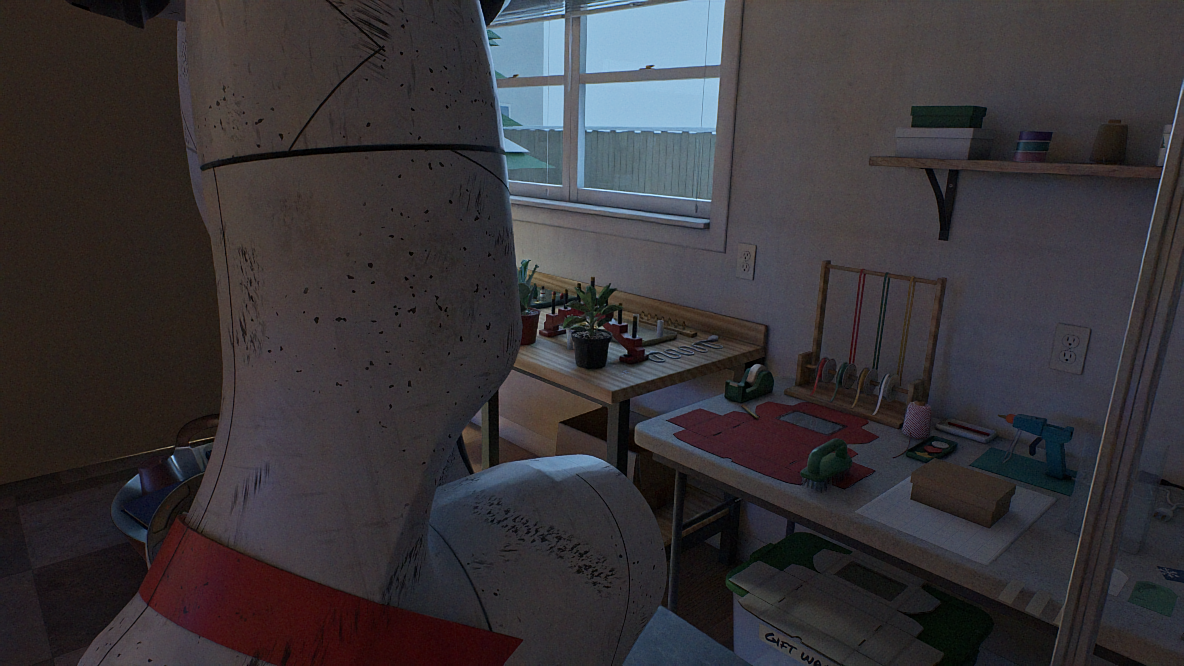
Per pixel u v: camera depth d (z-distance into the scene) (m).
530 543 0.300
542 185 3.198
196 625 0.224
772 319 2.358
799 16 2.122
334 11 0.223
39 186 1.109
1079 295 1.723
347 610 0.230
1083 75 1.648
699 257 2.535
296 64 0.223
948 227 1.911
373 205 0.231
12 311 1.121
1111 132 1.556
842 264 2.149
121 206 1.183
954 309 1.937
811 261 2.222
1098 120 1.642
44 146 1.103
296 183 0.228
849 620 1.763
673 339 2.429
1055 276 1.753
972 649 1.682
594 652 0.310
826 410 1.985
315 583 0.229
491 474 0.337
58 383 1.180
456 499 0.311
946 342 1.966
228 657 0.221
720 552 2.585
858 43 2.009
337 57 0.224
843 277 2.153
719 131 2.382
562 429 2.586
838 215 2.133
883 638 1.703
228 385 0.254
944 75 1.861
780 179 2.254
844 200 2.112
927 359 1.917
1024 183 1.769
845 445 1.579
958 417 1.975
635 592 0.329
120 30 1.133
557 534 0.309
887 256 2.046
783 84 2.194
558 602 0.295
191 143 0.413
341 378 0.236
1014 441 1.814
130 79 1.155
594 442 2.481
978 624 1.778
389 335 0.238
